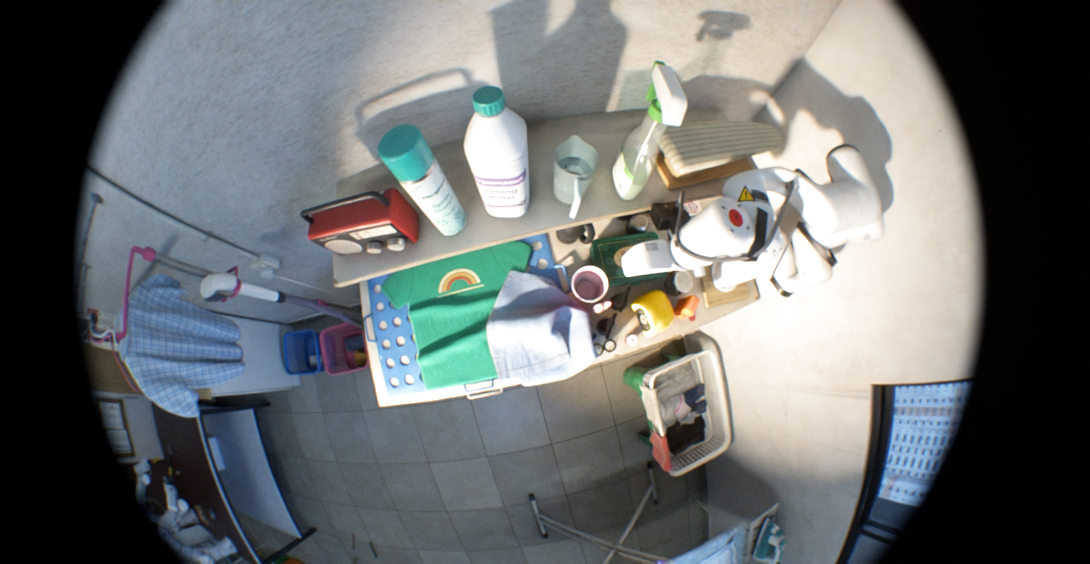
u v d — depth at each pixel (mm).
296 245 709
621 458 1388
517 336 763
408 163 277
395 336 798
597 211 494
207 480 545
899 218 212
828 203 240
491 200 430
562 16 308
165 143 148
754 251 293
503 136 298
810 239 419
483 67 384
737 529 519
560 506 1313
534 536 1250
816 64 296
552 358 771
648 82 475
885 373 254
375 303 825
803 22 220
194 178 267
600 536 1231
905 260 208
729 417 1049
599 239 800
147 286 259
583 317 770
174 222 291
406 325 806
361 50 272
